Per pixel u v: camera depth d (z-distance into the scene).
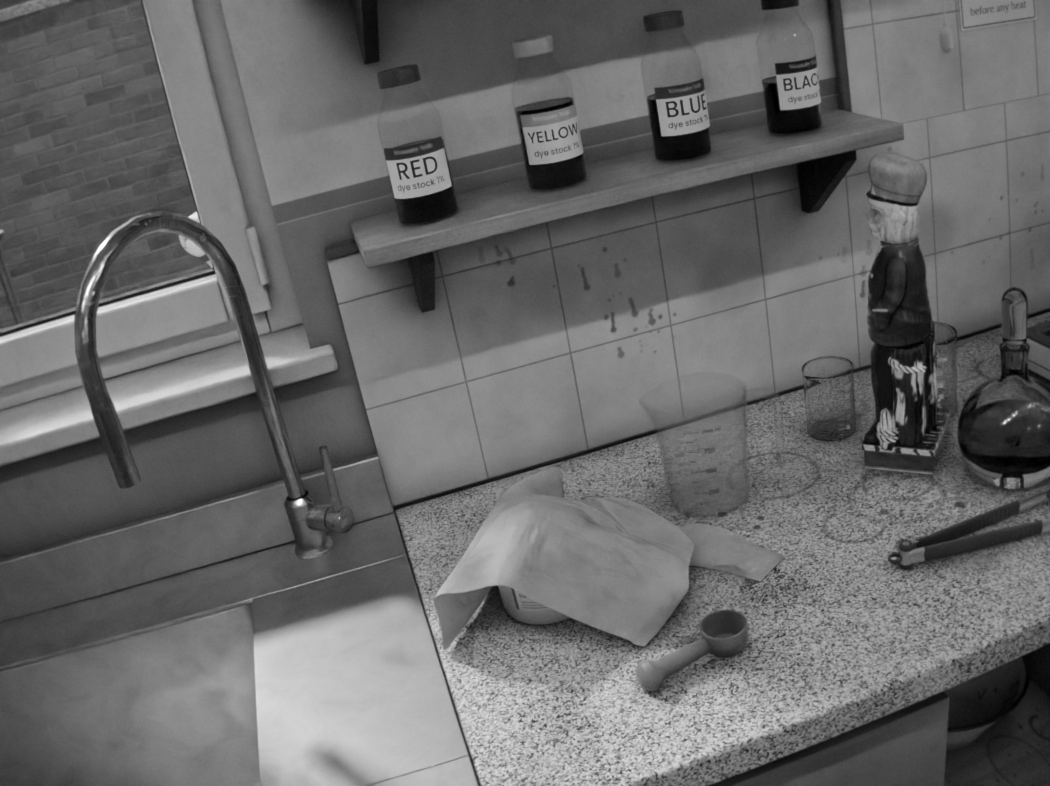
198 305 1.367
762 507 1.252
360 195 1.281
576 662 1.051
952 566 1.064
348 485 1.381
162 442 1.324
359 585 1.259
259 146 1.227
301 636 1.178
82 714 1.266
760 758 0.909
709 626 1.034
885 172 1.155
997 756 1.305
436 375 1.381
